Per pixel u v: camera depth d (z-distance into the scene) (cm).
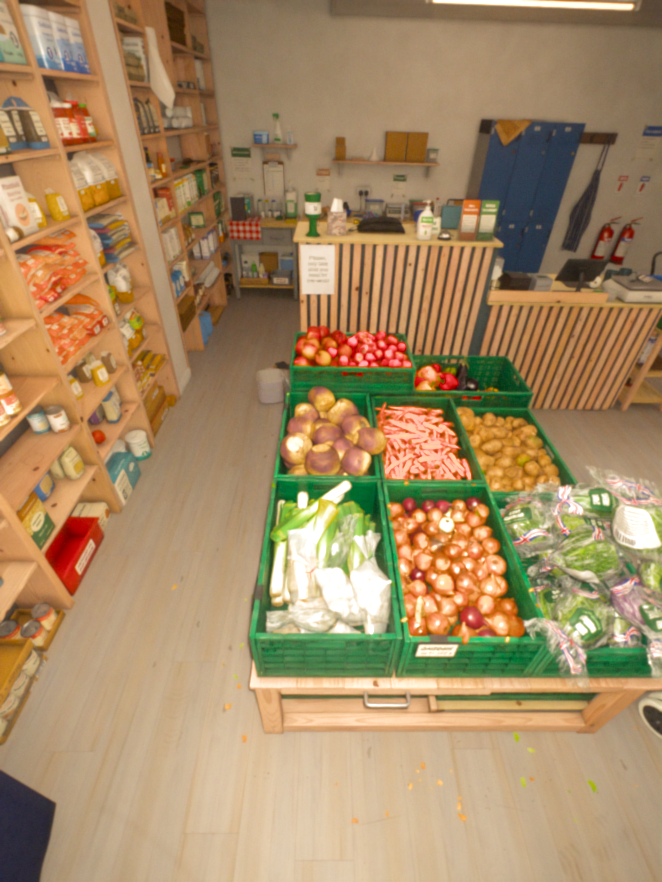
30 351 173.9
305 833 134.4
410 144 435.1
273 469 268.8
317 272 262.6
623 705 140.4
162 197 304.8
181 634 183.8
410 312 282.3
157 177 290.3
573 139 409.3
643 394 333.7
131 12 246.0
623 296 278.7
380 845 132.6
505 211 448.1
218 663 174.6
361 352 205.5
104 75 215.3
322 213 457.5
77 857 128.8
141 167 259.4
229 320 453.1
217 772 146.1
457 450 190.7
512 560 137.8
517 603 129.6
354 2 339.6
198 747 151.6
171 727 156.3
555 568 146.8
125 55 238.3
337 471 159.8
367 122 434.8
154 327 284.1
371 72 410.4
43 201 190.5
